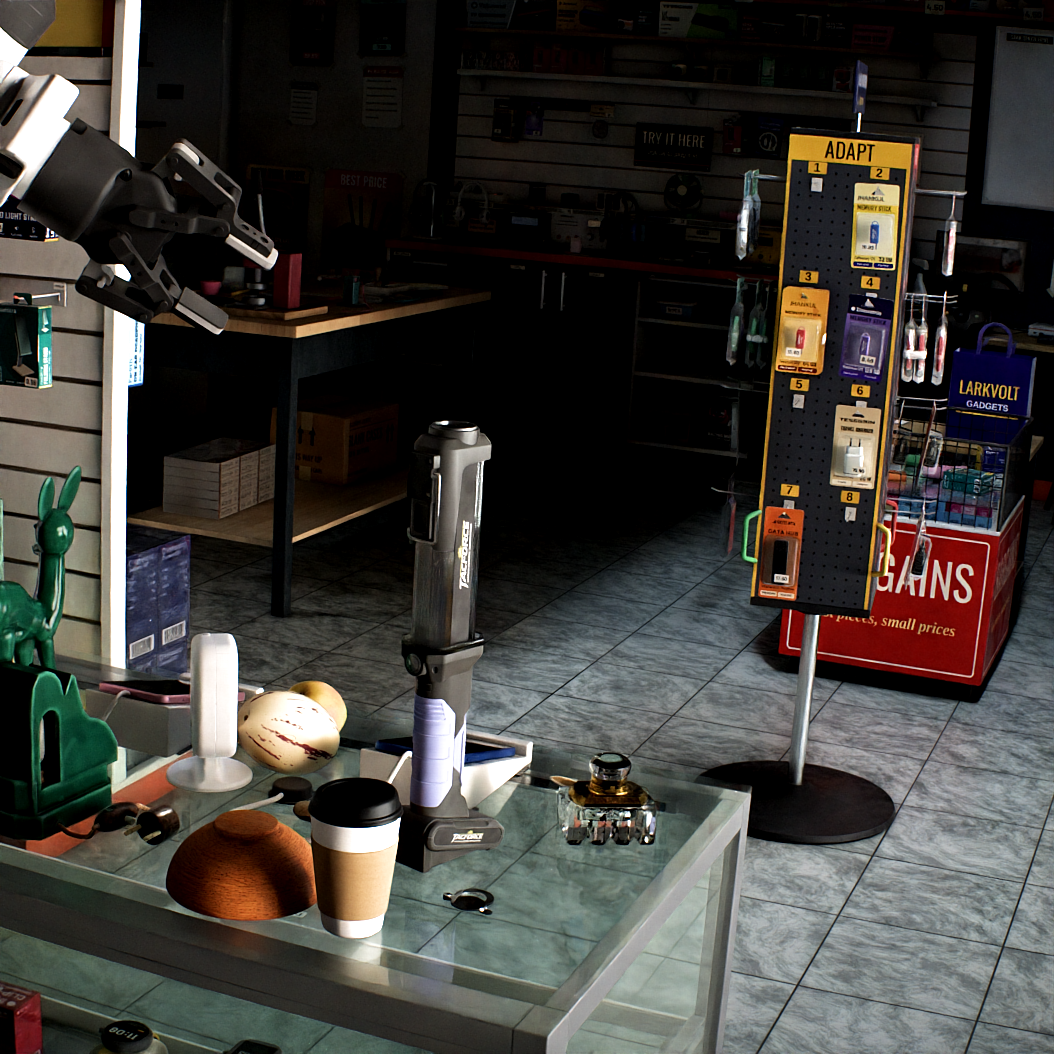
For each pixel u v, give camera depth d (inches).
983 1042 119.36
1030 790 167.86
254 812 52.86
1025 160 294.00
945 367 302.76
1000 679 202.33
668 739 177.12
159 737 62.25
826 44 296.32
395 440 253.58
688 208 318.35
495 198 327.35
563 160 325.31
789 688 195.16
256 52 344.26
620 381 309.56
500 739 64.32
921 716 188.07
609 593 229.23
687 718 183.62
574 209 320.75
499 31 316.70
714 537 262.90
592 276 307.74
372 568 234.20
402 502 273.07
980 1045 118.93
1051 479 303.34
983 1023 122.08
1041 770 173.40
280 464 205.86
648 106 317.35
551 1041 45.94
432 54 330.72
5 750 54.37
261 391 358.11
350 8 335.06
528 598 224.65
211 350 206.98
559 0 312.18
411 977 48.42
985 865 149.80
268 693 60.81
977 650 190.91
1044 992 126.93
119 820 55.50
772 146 305.98
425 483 52.00
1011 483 193.26
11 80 45.35
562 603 223.34
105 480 140.13
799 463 149.96
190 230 47.46
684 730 179.98
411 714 179.84
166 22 321.94
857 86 141.49
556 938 132.69
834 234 145.24
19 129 43.54
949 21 294.49
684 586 234.78
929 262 304.11
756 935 134.87
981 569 189.08
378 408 248.00
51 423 141.36
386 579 229.33
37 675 53.69
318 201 345.42
